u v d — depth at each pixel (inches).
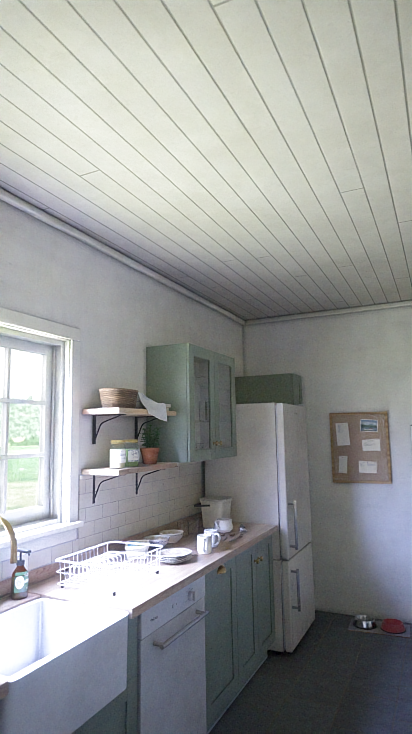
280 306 175.09
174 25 53.83
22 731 55.14
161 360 127.80
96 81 62.13
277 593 139.60
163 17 52.77
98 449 109.40
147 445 119.00
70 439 100.61
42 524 94.36
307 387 182.88
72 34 54.78
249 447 147.99
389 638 148.36
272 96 65.50
